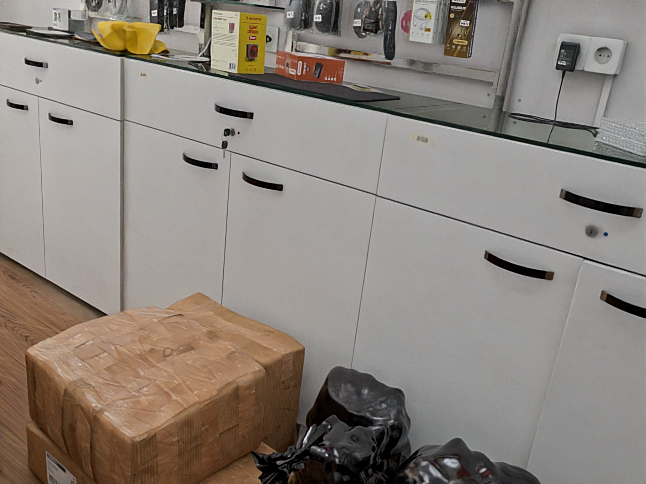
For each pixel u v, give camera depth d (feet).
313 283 5.639
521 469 4.304
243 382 4.698
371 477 4.761
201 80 5.969
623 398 4.118
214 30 6.073
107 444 4.231
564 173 4.096
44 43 7.367
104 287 7.669
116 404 4.380
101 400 4.402
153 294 7.151
